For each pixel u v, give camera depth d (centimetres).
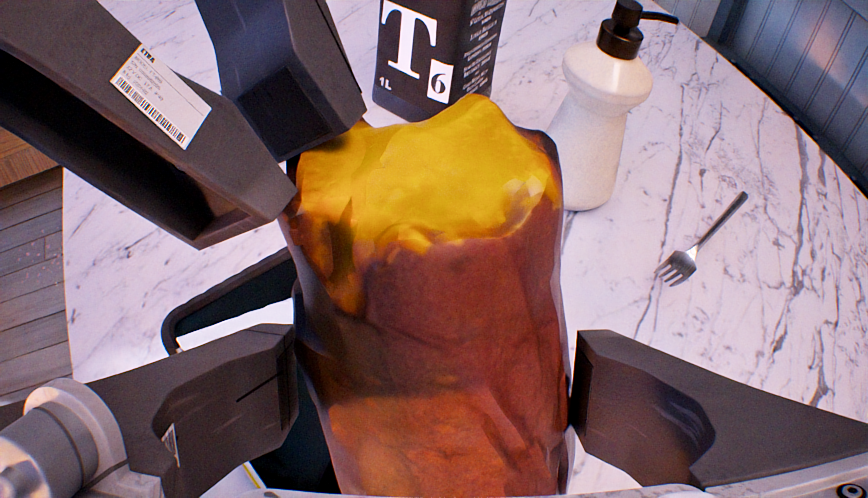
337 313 11.4
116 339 33.4
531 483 12.4
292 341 13.9
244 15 11.0
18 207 127.1
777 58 105.7
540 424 12.2
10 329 104.0
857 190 53.4
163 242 39.0
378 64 47.7
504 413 11.4
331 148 12.1
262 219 9.2
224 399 10.9
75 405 5.9
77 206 40.1
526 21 65.2
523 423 11.9
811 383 36.4
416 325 10.5
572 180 42.3
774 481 6.3
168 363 10.5
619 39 34.4
